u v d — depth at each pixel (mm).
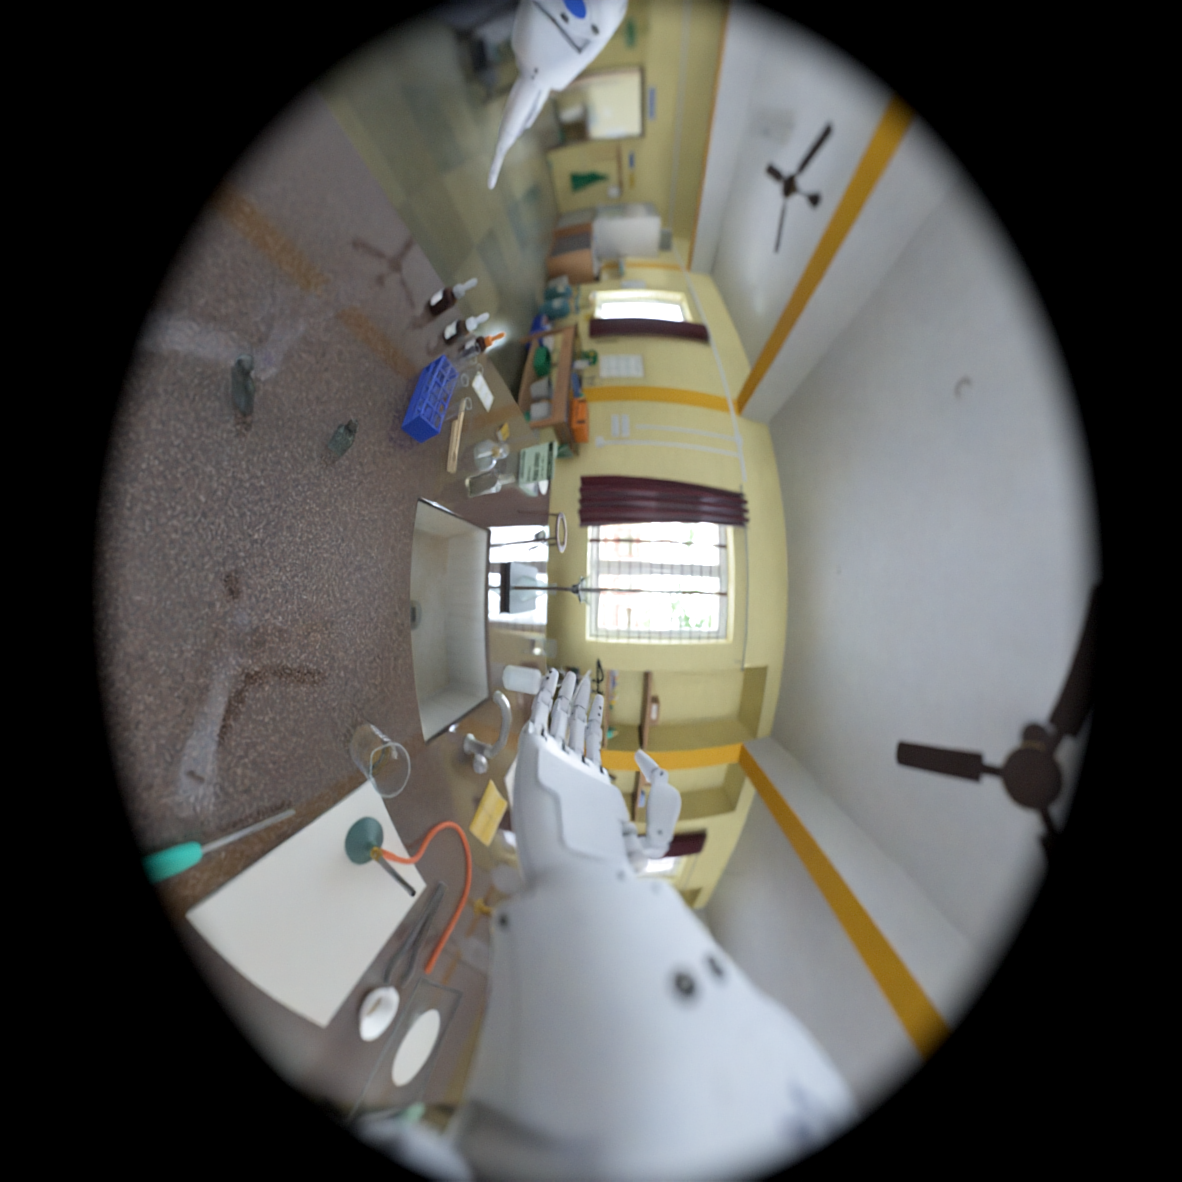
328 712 129
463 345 330
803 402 1215
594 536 2423
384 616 257
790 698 1697
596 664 2195
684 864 2028
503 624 710
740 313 1683
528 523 893
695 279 2011
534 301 1870
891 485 501
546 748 114
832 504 1139
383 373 167
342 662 166
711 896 1882
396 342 165
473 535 631
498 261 955
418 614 519
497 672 659
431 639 572
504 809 548
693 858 2013
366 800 148
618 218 1419
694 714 2605
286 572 83
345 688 165
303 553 106
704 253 1573
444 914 188
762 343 1515
